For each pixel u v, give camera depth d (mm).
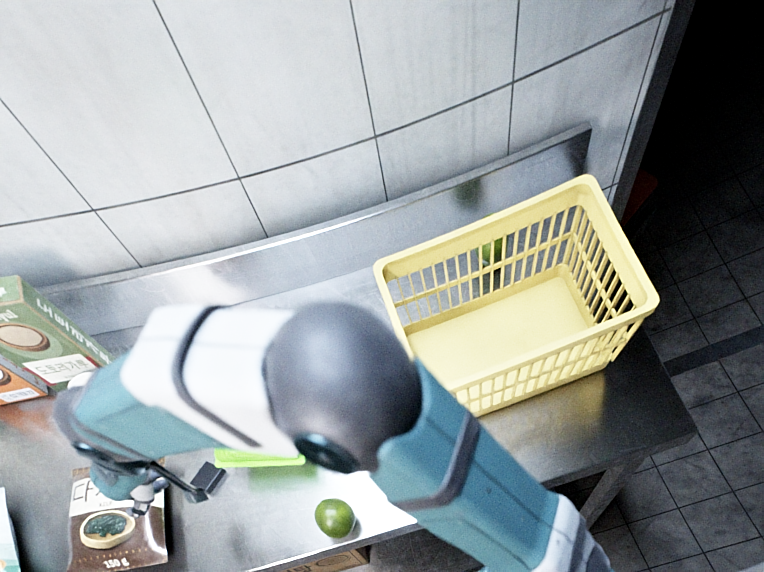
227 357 250
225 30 634
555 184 869
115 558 711
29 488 798
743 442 1615
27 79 638
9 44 615
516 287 821
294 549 724
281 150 740
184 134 702
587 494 1613
